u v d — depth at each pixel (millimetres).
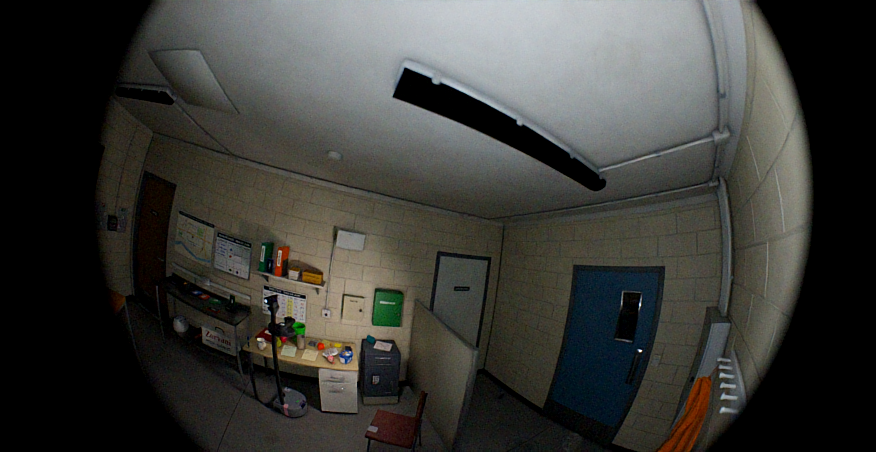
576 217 2181
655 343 955
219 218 1452
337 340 1916
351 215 2310
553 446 939
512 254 3038
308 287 1909
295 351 1364
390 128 954
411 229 2643
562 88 552
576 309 1856
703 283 760
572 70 472
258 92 634
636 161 789
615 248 1672
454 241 2906
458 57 516
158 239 797
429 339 1894
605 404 1026
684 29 175
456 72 576
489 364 2679
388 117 862
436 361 1652
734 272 380
